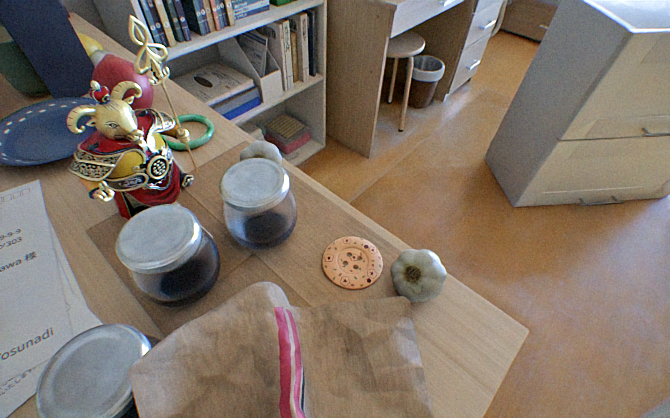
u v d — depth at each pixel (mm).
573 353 1114
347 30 1342
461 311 307
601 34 1030
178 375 214
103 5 924
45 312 294
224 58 1309
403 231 1420
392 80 1901
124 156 306
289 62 1286
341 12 1313
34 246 337
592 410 1008
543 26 2509
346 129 1693
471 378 270
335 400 253
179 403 211
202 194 384
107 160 296
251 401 231
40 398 187
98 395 190
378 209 1494
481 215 1486
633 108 1146
